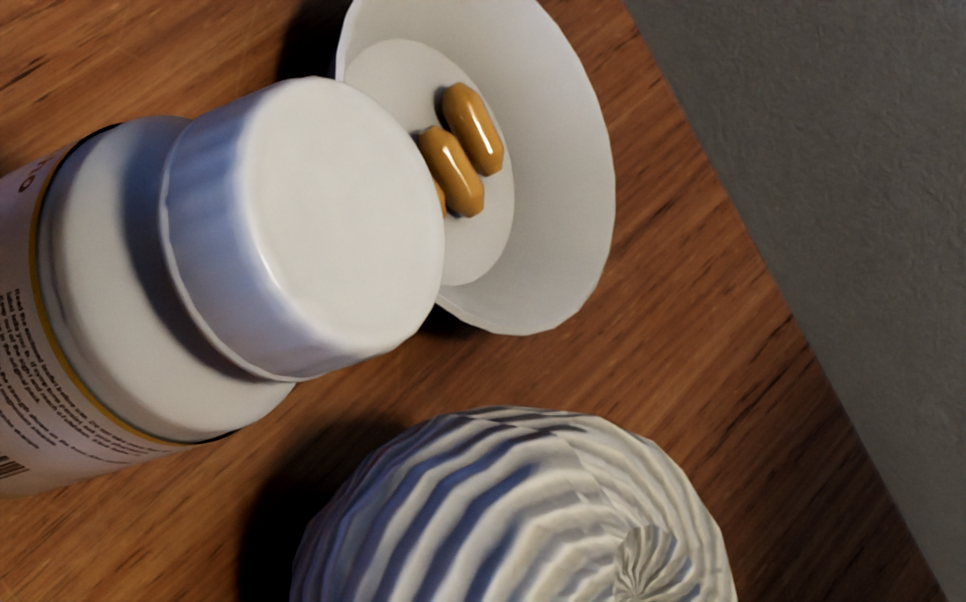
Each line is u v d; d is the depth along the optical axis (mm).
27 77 442
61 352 358
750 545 544
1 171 433
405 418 483
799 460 563
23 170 379
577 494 407
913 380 805
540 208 512
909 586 579
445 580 402
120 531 431
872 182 777
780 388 565
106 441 370
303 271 334
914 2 737
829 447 572
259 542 451
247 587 446
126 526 432
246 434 455
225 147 335
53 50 447
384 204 348
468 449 417
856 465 577
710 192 566
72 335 356
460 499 407
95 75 453
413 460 419
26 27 445
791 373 569
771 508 552
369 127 350
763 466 554
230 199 332
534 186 514
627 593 412
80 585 422
